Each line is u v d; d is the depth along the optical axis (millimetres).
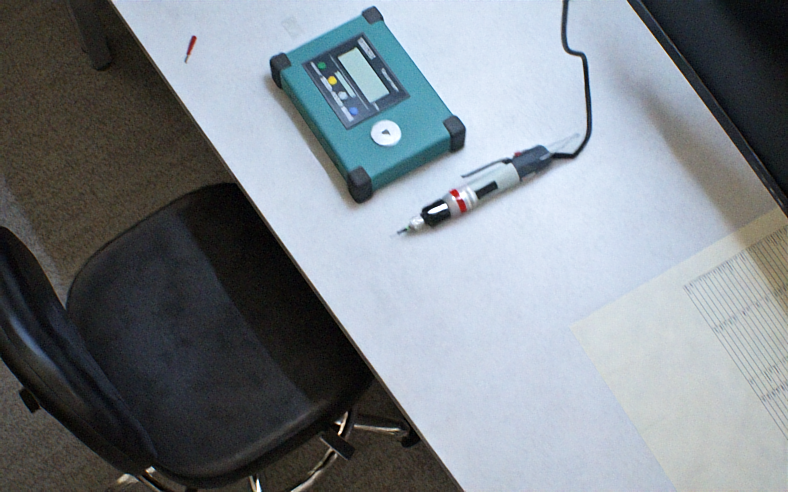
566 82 1976
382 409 2608
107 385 1693
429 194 1894
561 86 1973
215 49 2000
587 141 1923
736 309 1819
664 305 1822
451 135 1870
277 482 2542
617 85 1975
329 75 1910
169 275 2079
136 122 2887
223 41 2006
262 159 1917
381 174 1848
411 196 1893
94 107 2904
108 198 2806
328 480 2545
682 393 1766
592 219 1878
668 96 1968
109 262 2073
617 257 1853
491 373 1779
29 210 2793
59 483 2534
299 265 1846
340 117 1880
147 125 2884
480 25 2020
